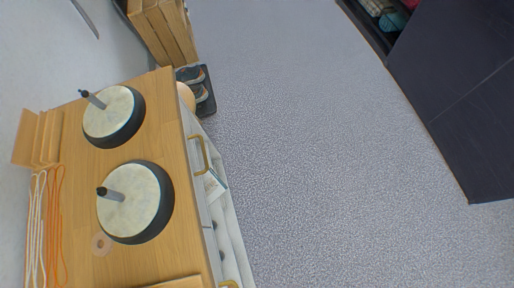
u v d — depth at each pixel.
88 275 0.328
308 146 1.213
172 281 0.306
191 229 0.350
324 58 1.450
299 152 1.204
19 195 0.386
